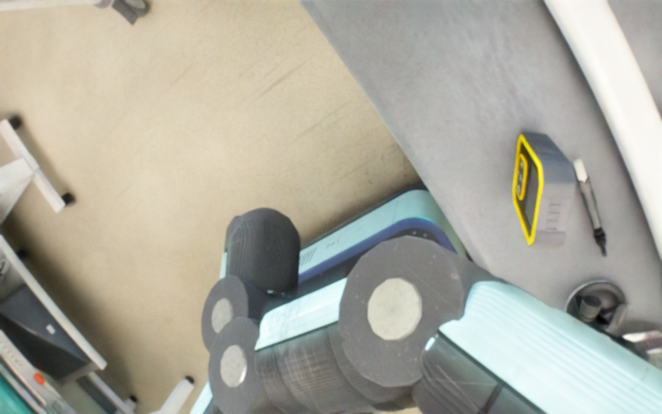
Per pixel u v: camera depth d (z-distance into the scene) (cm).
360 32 40.1
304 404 7.4
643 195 35.2
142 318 160.6
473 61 38.6
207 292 144.6
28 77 126.9
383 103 42.8
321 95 106.9
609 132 37.8
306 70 105.1
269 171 119.2
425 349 5.6
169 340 161.8
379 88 42.1
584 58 31.8
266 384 7.7
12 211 157.3
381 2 38.5
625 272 43.1
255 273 11.9
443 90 40.5
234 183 123.6
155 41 111.0
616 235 41.7
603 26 29.8
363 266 6.9
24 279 132.9
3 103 134.7
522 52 37.1
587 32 30.4
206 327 12.0
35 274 170.4
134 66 115.7
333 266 95.4
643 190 34.7
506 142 41.0
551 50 36.3
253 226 12.5
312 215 121.7
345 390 6.8
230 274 12.1
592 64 31.5
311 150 113.7
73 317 175.2
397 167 109.9
